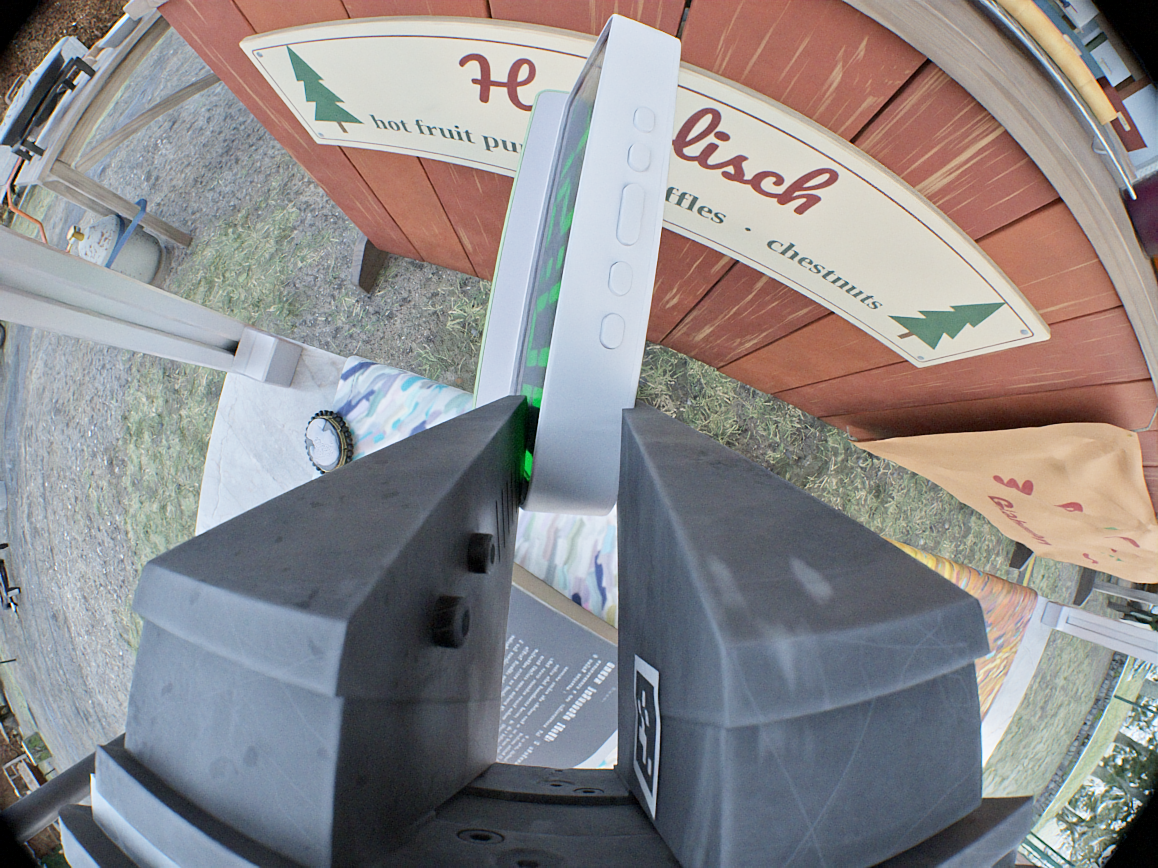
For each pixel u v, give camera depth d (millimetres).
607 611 205
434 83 281
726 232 383
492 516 68
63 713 859
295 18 193
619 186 84
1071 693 981
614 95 80
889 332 396
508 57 235
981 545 975
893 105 155
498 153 381
